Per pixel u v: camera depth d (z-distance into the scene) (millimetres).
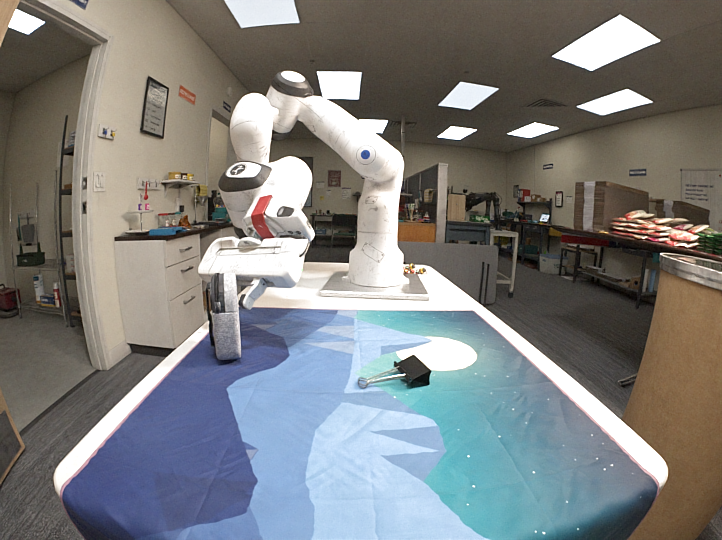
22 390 1154
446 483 245
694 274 472
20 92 2043
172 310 1903
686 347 482
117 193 1767
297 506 217
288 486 239
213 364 446
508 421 330
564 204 5833
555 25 1976
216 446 277
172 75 2183
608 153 4333
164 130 2218
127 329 1895
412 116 5766
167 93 2141
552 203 6278
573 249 4917
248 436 300
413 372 423
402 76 3829
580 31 1926
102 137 1501
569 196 5635
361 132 834
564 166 5715
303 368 458
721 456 321
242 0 1957
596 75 2663
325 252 7140
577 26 1866
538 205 6865
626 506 172
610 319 2920
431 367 471
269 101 828
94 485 181
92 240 1538
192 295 2211
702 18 795
